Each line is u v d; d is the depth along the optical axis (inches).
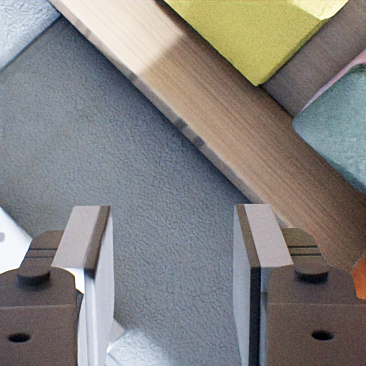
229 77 22.66
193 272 22.40
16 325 3.73
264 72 21.18
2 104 22.03
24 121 22.08
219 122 22.28
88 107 22.65
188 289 22.26
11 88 22.19
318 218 22.44
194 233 22.66
